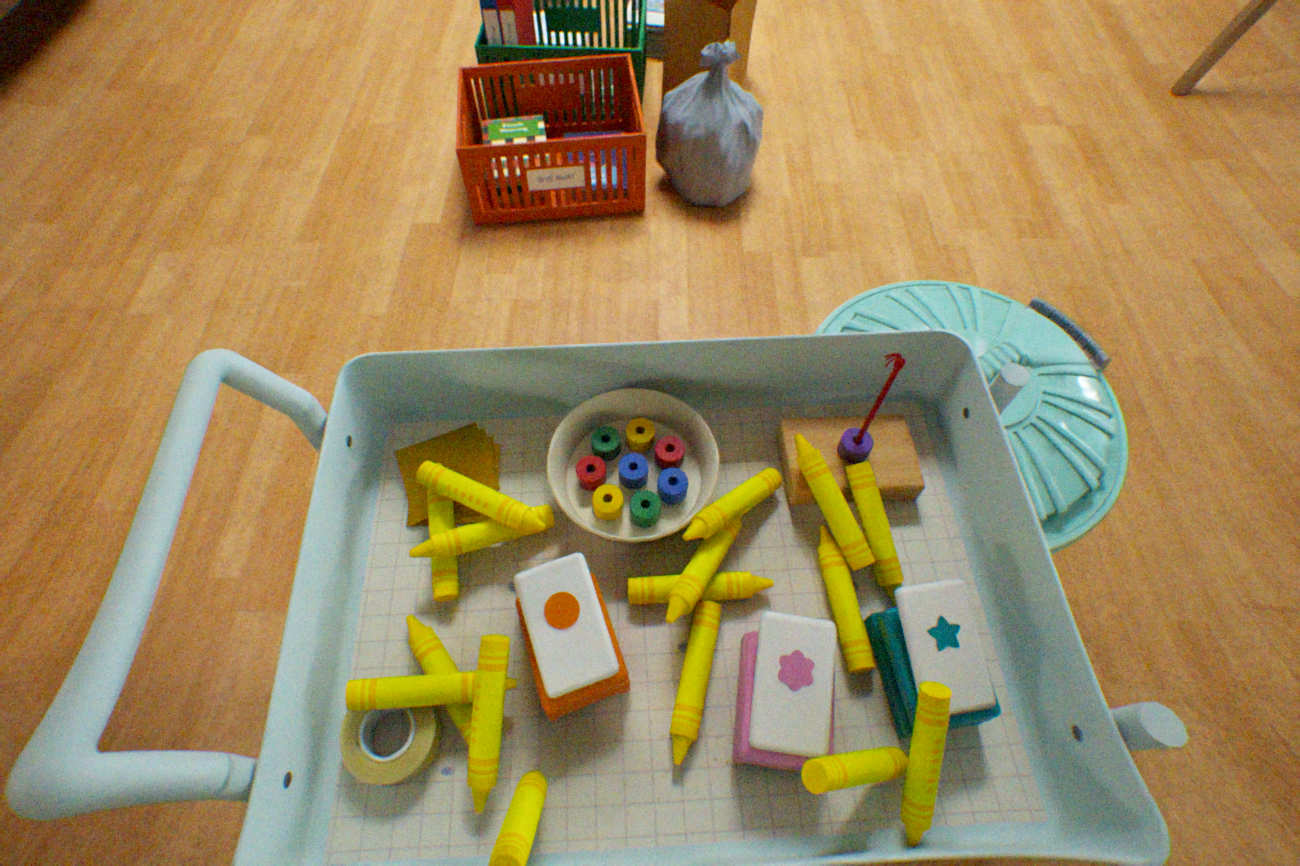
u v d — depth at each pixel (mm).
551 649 383
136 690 1081
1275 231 1622
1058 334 868
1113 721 340
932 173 1737
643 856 370
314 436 437
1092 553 1201
